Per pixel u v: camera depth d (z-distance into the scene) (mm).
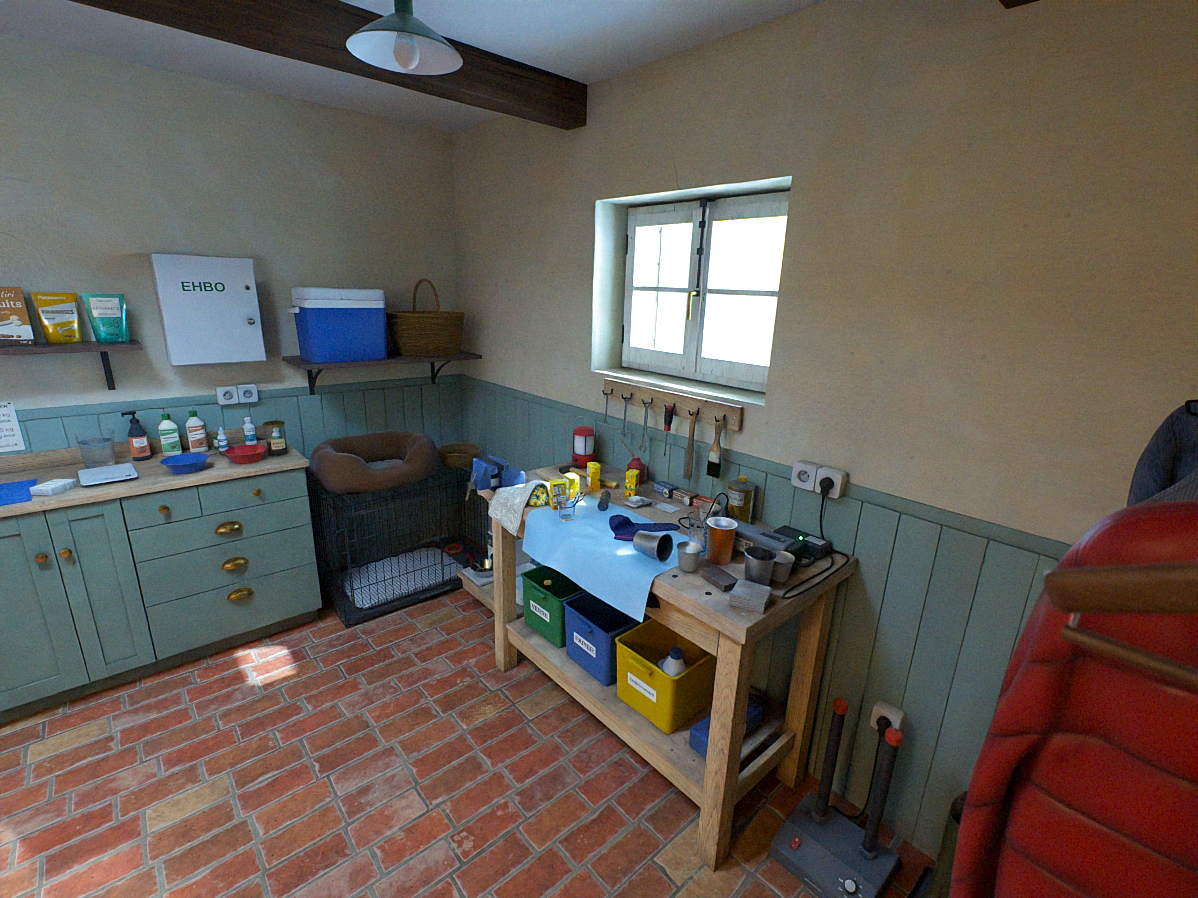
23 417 2260
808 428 1816
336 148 2774
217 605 2449
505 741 2121
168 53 2123
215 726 2142
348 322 2674
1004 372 1397
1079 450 1315
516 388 3067
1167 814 460
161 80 2302
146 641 2305
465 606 2992
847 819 1751
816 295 1725
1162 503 468
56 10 1798
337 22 1678
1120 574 350
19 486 2120
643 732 1865
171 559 2295
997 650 1505
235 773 1944
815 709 1965
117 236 2325
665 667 1895
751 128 1791
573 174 2445
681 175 2024
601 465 2556
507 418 3171
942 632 1603
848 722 1876
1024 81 1278
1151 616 451
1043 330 1326
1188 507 448
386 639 2695
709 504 1960
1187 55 1091
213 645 2541
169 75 2314
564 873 1655
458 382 3508
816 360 1757
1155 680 452
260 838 1726
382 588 3034
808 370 1782
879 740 1743
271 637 2679
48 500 2005
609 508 2061
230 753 2025
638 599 1609
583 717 2256
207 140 2443
